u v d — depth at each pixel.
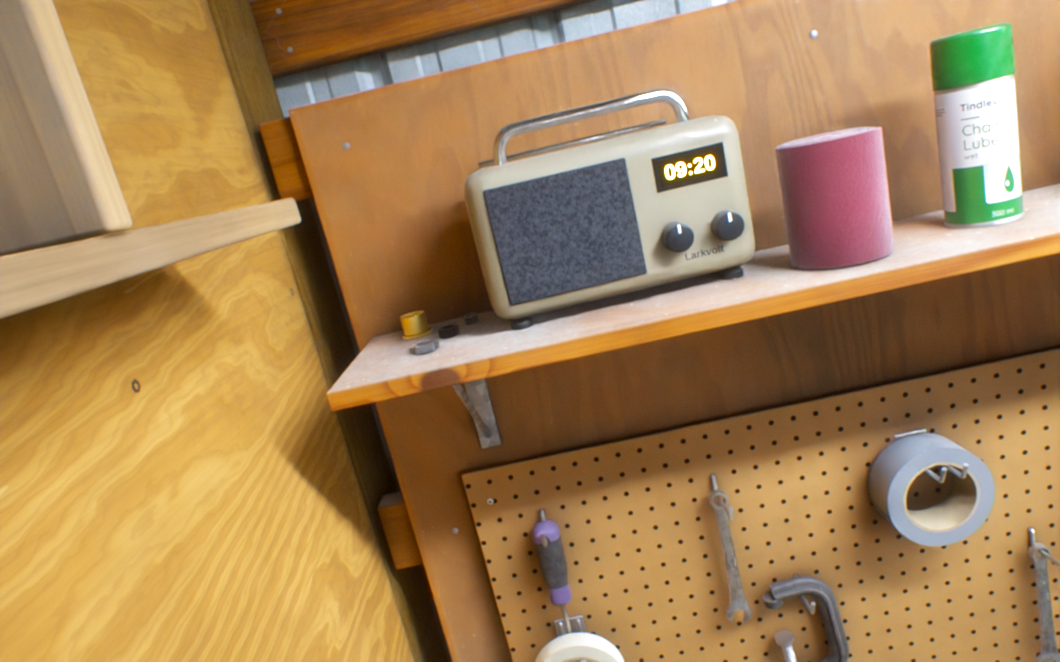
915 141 0.782
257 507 0.622
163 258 0.335
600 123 0.778
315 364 0.837
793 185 0.653
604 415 0.860
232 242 0.413
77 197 0.290
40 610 0.370
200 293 0.607
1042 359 0.819
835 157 0.623
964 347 0.839
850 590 0.892
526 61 0.763
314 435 0.786
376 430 1.014
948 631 0.906
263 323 0.719
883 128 0.779
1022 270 0.817
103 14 0.553
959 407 0.833
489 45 0.945
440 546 0.903
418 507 0.890
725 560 0.860
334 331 0.928
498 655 0.942
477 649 0.940
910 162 0.788
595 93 0.771
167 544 0.486
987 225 0.679
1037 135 0.781
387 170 0.791
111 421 0.457
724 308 0.622
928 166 0.789
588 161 0.659
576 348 0.630
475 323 0.779
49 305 0.425
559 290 0.681
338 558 0.776
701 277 0.746
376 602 0.862
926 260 0.615
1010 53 0.645
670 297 0.694
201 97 0.693
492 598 0.921
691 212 0.675
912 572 0.886
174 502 0.505
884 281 0.616
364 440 0.951
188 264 0.597
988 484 0.794
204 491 0.545
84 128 0.290
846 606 0.898
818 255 0.655
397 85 0.769
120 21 0.576
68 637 0.384
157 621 0.458
